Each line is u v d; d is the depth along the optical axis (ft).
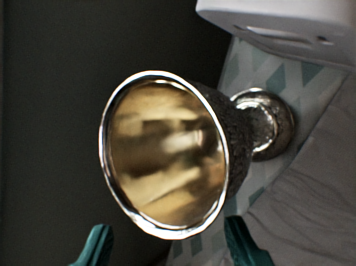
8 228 0.930
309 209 0.742
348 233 0.690
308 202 0.741
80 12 0.834
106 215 1.357
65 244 1.196
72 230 1.197
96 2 0.864
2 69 0.660
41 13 0.746
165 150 0.606
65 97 0.908
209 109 0.344
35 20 0.741
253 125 0.704
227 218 0.516
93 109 1.025
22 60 0.754
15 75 0.755
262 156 0.773
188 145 0.638
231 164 0.362
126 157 0.533
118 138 0.514
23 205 0.942
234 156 0.370
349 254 0.695
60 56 0.838
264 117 0.733
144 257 1.918
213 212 0.364
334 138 0.680
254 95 0.766
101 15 0.896
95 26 0.894
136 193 0.508
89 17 0.865
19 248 1.002
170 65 1.296
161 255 2.129
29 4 0.714
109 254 0.489
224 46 1.649
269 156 0.768
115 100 0.461
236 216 0.519
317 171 0.714
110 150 0.503
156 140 0.593
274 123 0.724
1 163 0.821
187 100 0.567
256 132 0.715
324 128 0.689
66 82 0.890
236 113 0.423
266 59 0.767
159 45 1.179
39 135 0.886
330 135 0.684
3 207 0.884
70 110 0.944
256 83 0.793
